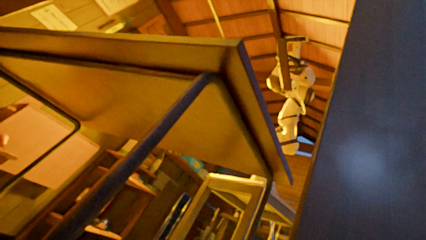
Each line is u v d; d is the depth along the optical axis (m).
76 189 1.969
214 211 3.226
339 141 0.163
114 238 1.970
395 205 0.127
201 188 1.053
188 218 0.956
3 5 0.965
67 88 0.854
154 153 2.640
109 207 2.200
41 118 1.664
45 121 1.685
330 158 0.155
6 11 0.973
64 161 1.815
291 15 2.556
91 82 0.733
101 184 0.268
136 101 0.726
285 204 0.987
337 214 0.128
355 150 0.156
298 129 4.104
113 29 2.041
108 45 0.527
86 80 0.734
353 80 0.208
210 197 3.776
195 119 0.670
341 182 0.141
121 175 0.279
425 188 0.131
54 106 1.071
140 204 2.549
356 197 0.133
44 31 0.603
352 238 0.119
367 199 0.132
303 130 4.492
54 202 1.818
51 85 0.888
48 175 1.741
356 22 0.287
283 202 0.978
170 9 2.588
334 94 0.199
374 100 0.187
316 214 0.130
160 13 2.523
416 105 0.176
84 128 1.961
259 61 3.280
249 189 0.907
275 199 0.940
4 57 0.816
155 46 0.467
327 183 0.142
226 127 0.637
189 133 0.775
